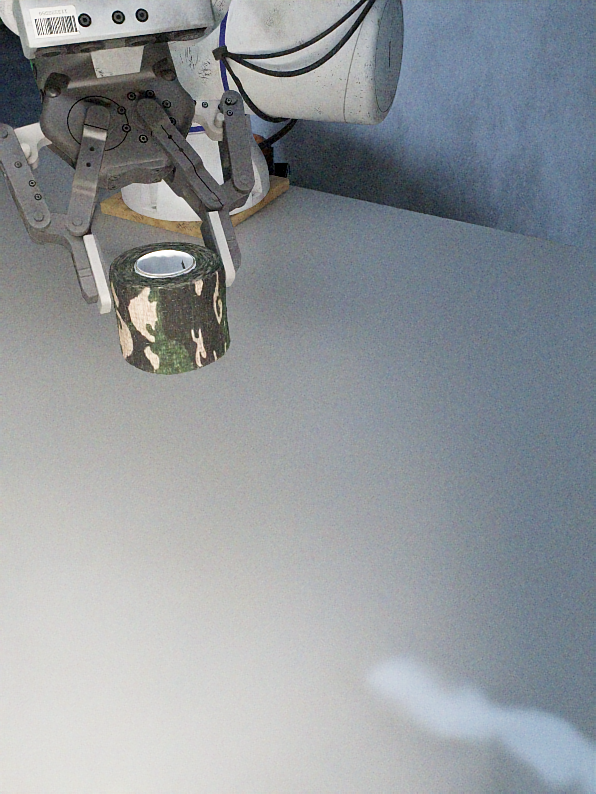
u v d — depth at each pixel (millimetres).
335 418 793
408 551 660
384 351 878
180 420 797
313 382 839
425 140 2545
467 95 2411
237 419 795
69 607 625
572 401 804
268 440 770
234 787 513
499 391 819
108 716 553
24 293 993
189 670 579
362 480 725
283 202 1174
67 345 903
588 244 2475
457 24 2320
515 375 839
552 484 715
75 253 447
